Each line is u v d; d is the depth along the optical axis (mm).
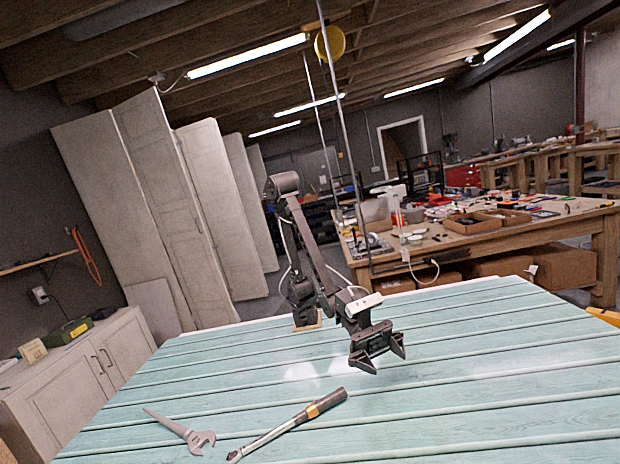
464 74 5034
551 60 5406
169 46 2181
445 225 2041
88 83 2301
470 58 4087
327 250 4976
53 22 1470
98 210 2335
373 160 6284
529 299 815
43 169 2066
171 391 827
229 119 4195
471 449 465
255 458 549
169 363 988
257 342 973
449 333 760
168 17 1775
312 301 954
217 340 1062
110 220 2352
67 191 2218
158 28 1797
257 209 4176
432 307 904
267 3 2055
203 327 2566
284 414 636
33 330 1761
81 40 1849
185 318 2565
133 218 2332
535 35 3415
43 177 2052
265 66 2887
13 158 1878
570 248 1887
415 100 5910
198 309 2510
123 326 1863
